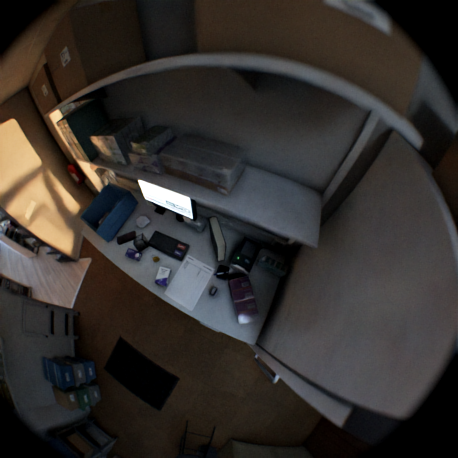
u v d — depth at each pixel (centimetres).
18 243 149.7
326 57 9.5
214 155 51.9
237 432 82.9
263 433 77.9
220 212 106.8
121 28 18.8
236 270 97.2
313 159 47.6
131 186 135.5
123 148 62.0
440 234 6.6
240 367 131.0
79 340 135.6
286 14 6.6
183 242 107.2
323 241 58.6
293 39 9.6
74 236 195.4
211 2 7.6
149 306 167.9
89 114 60.0
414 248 12.8
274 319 77.1
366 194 34.1
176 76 42.4
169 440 73.1
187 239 109.2
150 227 115.1
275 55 12.9
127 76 21.1
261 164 61.6
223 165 48.9
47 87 26.3
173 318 161.4
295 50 10.9
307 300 51.8
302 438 59.6
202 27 12.0
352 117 28.3
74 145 67.5
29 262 190.5
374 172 30.5
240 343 145.3
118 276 186.3
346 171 41.1
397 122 8.4
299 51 10.8
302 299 56.5
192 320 160.3
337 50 7.7
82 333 141.7
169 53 34.3
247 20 9.4
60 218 166.4
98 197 108.7
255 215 51.5
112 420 77.6
